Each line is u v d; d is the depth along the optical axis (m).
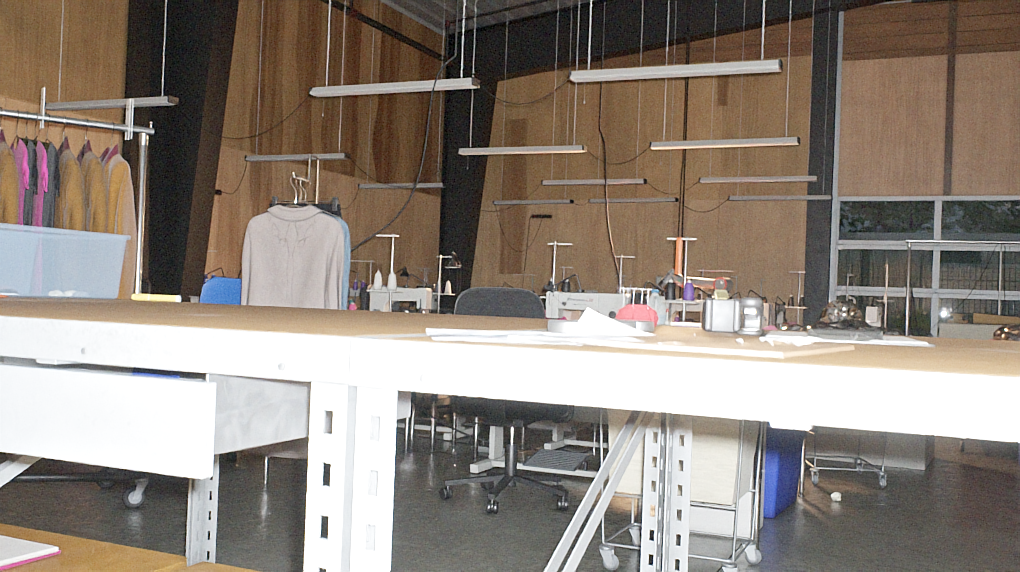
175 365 1.027
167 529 3.837
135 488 4.164
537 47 14.666
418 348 0.901
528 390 0.856
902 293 12.782
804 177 9.956
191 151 9.640
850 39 13.174
